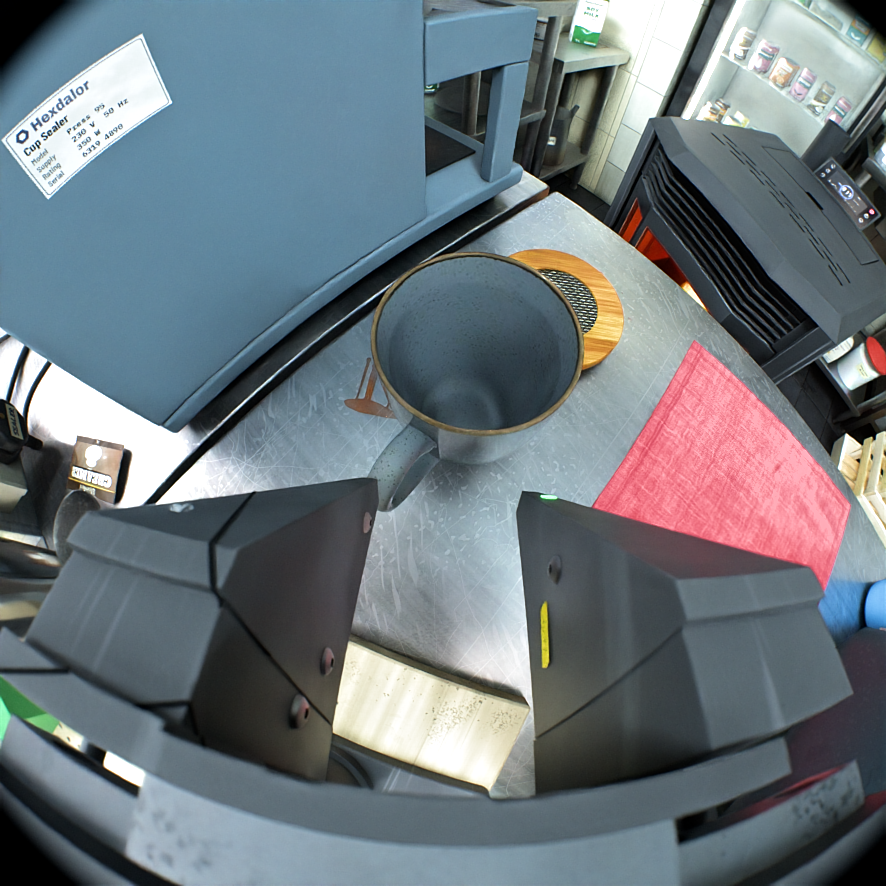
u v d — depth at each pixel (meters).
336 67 0.116
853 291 0.457
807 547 0.226
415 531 0.225
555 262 0.263
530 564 0.104
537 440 0.244
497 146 0.236
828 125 0.475
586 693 0.054
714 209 0.539
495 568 0.221
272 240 0.175
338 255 0.222
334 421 0.243
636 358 0.265
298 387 0.248
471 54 0.150
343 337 0.260
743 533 0.229
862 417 1.092
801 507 0.235
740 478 0.240
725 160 0.527
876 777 0.076
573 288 0.258
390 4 0.100
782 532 0.229
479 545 0.224
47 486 0.217
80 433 0.232
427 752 0.172
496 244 0.289
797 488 0.240
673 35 0.684
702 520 0.231
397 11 0.105
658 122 0.576
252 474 0.231
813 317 0.456
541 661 0.080
